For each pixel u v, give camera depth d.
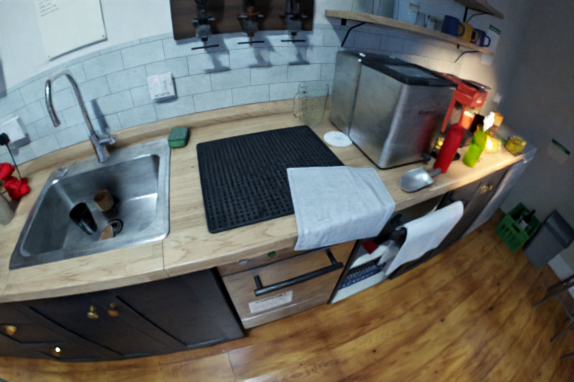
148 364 0.935
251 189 0.616
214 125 0.895
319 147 0.773
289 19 0.667
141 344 0.774
